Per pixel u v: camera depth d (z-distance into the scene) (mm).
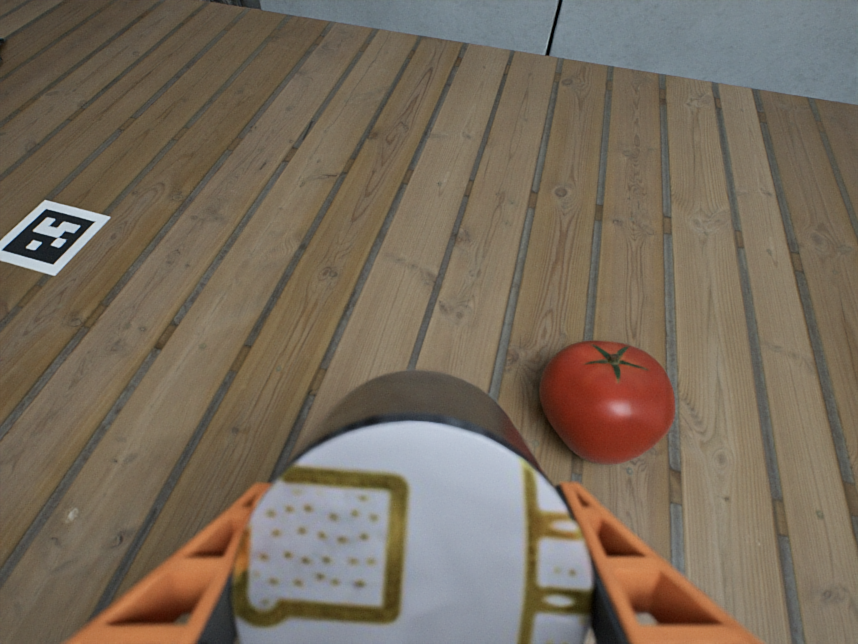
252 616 74
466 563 73
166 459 238
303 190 352
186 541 217
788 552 220
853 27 450
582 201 352
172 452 240
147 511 224
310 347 276
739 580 213
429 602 74
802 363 277
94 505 225
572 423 209
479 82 440
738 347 283
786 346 284
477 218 339
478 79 443
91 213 333
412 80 440
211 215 335
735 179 370
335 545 73
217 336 279
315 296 297
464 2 533
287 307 292
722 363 276
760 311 298
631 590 78
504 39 554
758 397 264
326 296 297
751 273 316
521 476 72
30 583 206
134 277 302
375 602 74
